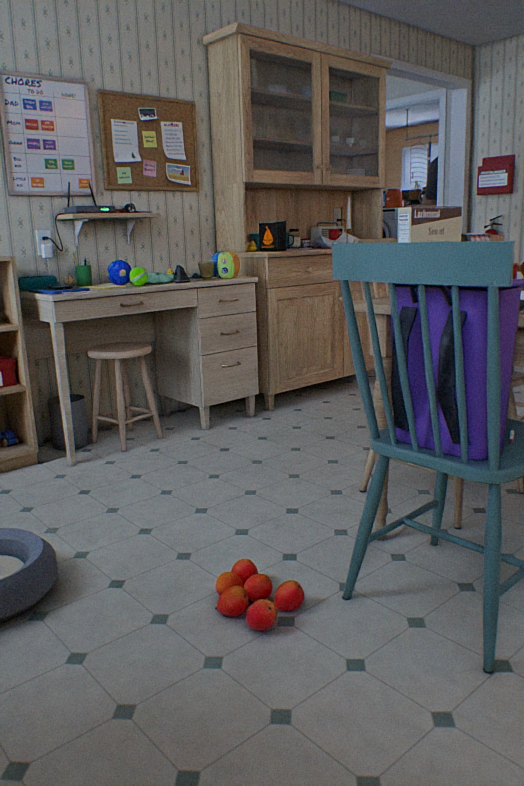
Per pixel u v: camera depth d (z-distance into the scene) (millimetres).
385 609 1582
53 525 2115
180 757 1141
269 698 1286
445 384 1301
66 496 2356
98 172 2958
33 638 1505
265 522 2092
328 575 1752
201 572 1790
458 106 4869
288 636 1488
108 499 2318
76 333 3003
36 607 1635
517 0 3805
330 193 3991
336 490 2335
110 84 2921
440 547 1884
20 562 1750
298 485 2394
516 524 2011
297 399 3646
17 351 2602
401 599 1623
